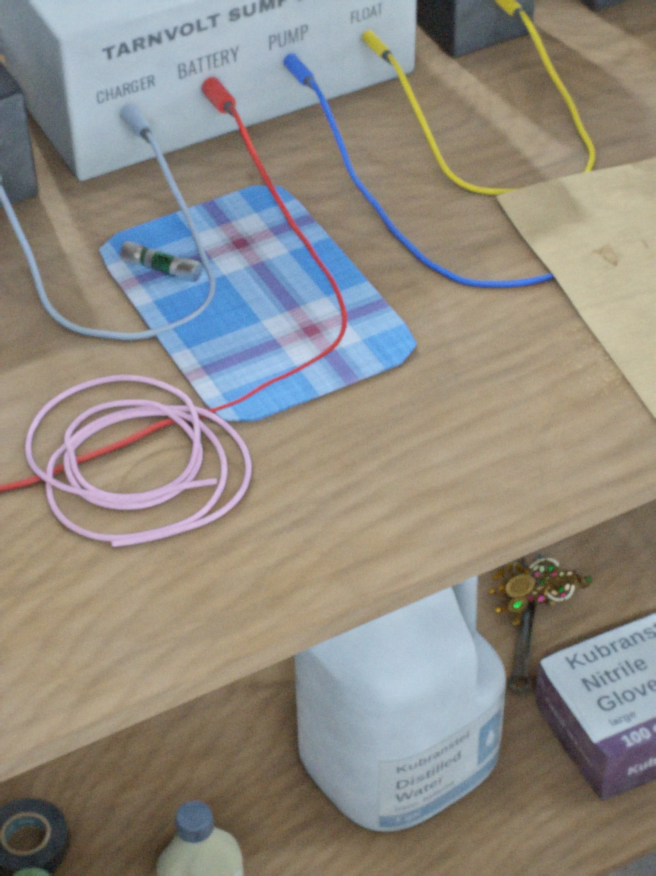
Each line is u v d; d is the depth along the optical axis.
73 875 1.659
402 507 1.085
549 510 1.082
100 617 1.033
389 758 1.600
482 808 1.700
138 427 1.133
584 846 1.671
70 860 1.669
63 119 1.275
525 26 1.403
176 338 1.183
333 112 1.349
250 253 1.239
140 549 1.066
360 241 1.250
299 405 1.144
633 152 1.311
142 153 1.305
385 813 1.656
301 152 1.317
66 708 0.991
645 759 1.684
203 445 1.122
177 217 1.265
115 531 1.076
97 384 1.159
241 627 1.026
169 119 1.298
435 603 1.549
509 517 1.079
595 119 1.338
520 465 1.107
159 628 1.027
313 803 1.706
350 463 1.110
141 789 1.719
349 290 1.212
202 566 1.057
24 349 1.182
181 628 1.026
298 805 1.705
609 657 1.733
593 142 1.320
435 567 1.054
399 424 1.132
